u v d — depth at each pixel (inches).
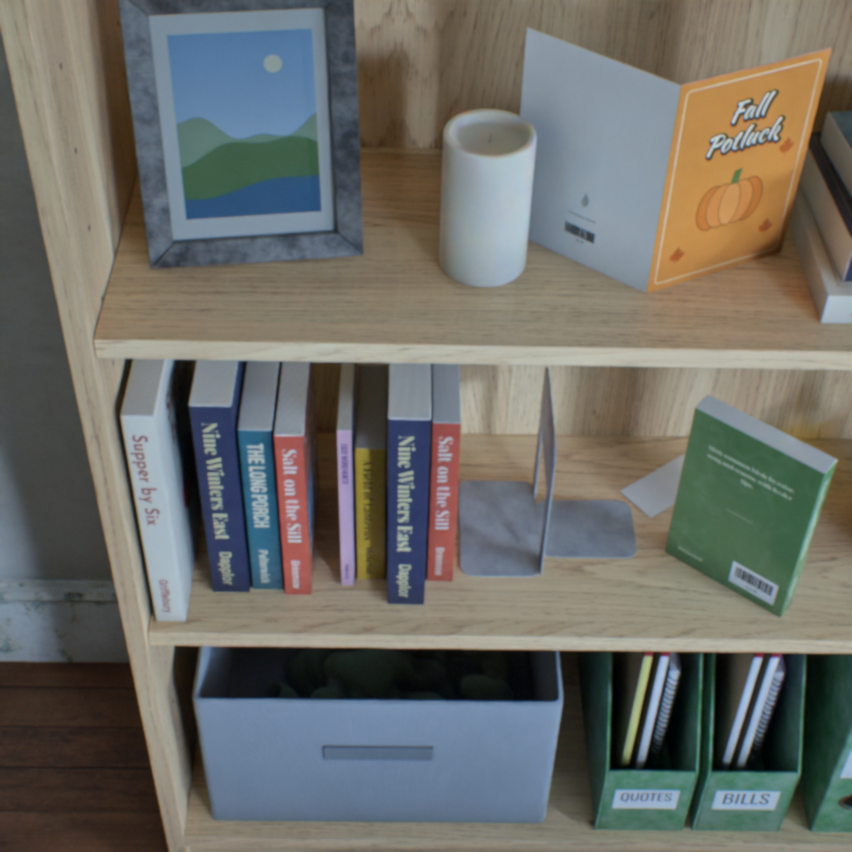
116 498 43.89
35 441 59.12
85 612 66.06
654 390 55.27
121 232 43.61
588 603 50.46
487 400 55.59
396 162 46.76
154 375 43.81
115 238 42.72
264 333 40.09
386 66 45.37
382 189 45.57
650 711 54.31
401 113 46.57
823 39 44.79
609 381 54.92
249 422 45.22
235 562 49.24
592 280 42.31
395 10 44.02
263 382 46.65
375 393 48.32
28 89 33.91
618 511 53.74
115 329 40.05
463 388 55.14
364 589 50.67
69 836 61.84
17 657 68.44
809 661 59.34
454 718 53.55
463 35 44.63
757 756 58.84
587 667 61.72
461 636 49.24
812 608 50.56
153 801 63.21
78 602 65.69
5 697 67.10
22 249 52.20
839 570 51.92
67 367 56.25
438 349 40.01
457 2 43.84
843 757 55.17
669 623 49.89
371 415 47.51
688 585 51.20
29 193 50.48
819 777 57.71
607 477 55.15
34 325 54.74
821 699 57.58
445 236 41.47
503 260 41.35
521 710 53.21
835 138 42.64
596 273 42.57
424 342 39.98
